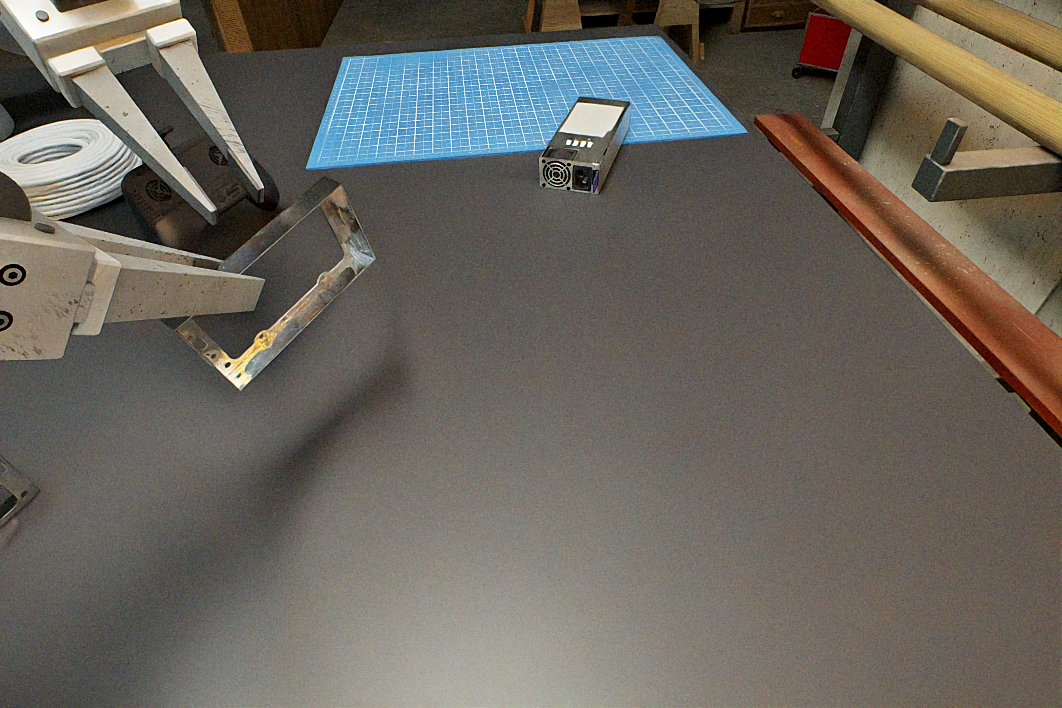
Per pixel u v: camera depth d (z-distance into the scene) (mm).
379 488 417
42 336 225
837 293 558
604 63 1029
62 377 509
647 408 463
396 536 390
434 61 1066
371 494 414
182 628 351
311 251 638
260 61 1105
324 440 450
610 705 314
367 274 604
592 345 517
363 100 940
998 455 421
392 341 529
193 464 437
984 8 1035
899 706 310
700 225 650
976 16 1045
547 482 416
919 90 1516
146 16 361
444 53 1096
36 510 413
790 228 640
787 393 469
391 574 371
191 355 524
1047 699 310
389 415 466
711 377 484
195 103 372
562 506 402
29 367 519
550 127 843
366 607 356
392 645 340
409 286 587
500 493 411
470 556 378
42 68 354
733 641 336
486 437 447
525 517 397
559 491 411
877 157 1700
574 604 354
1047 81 1174
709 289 568
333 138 840
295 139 848
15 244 203
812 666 325
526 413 463
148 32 361
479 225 665
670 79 964
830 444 432
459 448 440
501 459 432
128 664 337
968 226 1399
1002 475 409
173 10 370
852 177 1470
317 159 792
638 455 431
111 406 482
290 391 488
